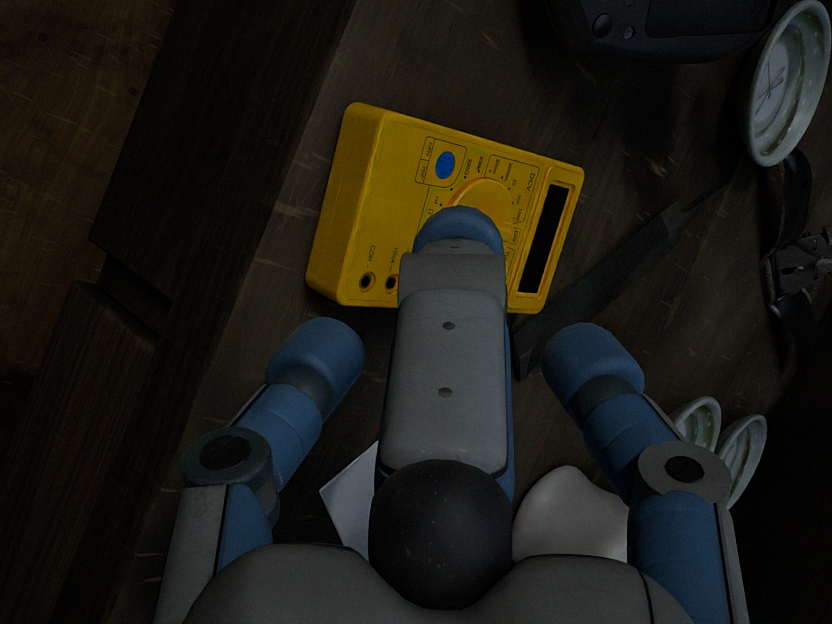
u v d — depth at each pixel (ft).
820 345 2.377
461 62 0.986
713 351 1.889
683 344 1.754
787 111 1.608
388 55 0.904
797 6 1.401
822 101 1.804
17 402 2.989
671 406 1.832
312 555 0.348
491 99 1.047
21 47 2.571
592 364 0.686
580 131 1.208
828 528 2.263
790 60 1.555
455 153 0.932
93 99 2.785
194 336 0.919
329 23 0.871
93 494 1.248
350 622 0.322
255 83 1.183
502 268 0.484
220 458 0.592
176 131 1.313
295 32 0.911
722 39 1.069
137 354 1.248
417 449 0.376
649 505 0.551
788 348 2.274
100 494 0.985
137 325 1.321
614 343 0.713
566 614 0.319
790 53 1.543
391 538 0.349
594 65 1.174
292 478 1.044
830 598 2.224
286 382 0.690
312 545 0.357
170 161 1.305
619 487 0.607
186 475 0.583
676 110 1.383
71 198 2.856
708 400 1.772
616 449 0.615
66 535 1.278
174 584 0.498
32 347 2.953
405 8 0.896
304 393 0.675
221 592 0.343
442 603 0.350
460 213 0.635
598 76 1.190
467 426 0.384
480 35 0.992
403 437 0.383
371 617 0.326
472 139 0.943
